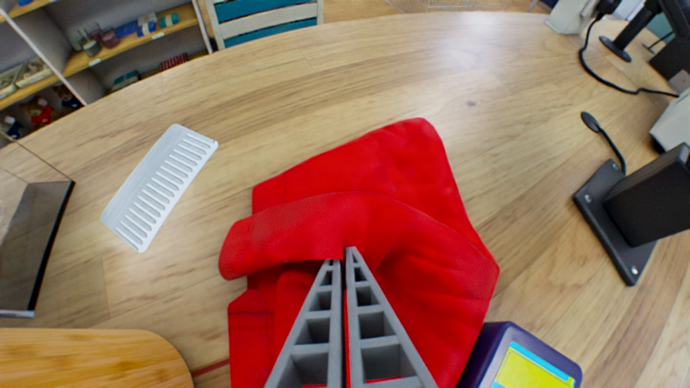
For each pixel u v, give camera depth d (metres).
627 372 0.108
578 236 0.154
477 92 0.214
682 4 0.229
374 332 0.068
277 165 0.160
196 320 0.113
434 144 0.146
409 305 0.109
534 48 0.285
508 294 0.133
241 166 0.158
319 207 0.114
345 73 0.207
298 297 0.109
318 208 0.113
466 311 0.099
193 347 0.107
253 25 1.284
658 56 0.362
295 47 0.221
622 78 0.307
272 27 1.365
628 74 0.323
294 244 0.101
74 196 0.135
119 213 0.134
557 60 0.282
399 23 0.261
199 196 0.146
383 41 0.237
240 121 0.174
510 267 0.141
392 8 2.151
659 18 0.564
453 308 0.100
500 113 0.205
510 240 0.149
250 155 0.162
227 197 0.147
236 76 0.197
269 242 0.107
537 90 0.233
